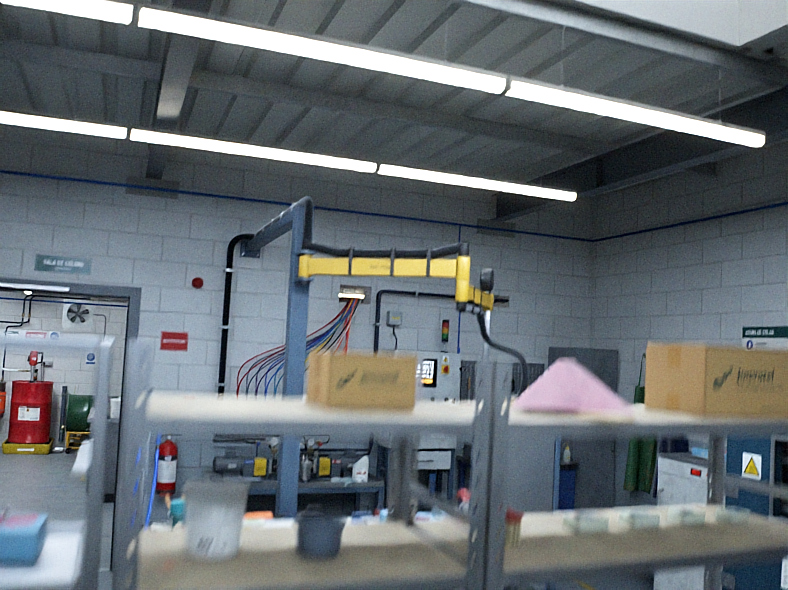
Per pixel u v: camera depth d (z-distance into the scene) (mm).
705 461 4812
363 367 1518
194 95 4774
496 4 3103
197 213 5739
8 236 5232
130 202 5558
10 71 4375
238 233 5846
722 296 5482
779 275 5000
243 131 5616
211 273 5751
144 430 1194
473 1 3007
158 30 3806
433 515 3618
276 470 5510
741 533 1811
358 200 6233
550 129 5053
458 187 6586
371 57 2821
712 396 1773
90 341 1172
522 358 4053
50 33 3789
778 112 3800
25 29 3745
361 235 6224
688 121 3387
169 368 5593
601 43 3610
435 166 6251
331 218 6136
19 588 1155
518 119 4876
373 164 4547
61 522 6691
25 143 5310
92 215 5452
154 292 5585
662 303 6101
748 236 5285
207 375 5694
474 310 4000
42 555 1383
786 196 4993
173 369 5604
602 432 1525
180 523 3057
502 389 1439
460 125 4845
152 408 1309
